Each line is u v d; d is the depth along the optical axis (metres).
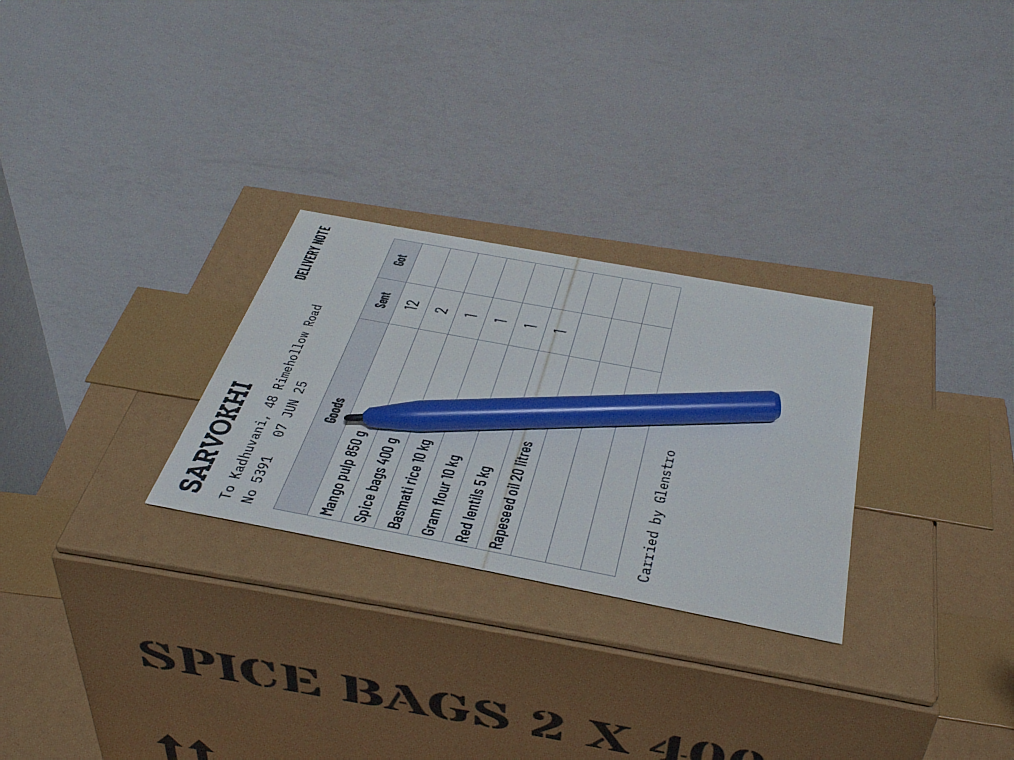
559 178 0.837
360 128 0.833
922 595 0.464
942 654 0.598
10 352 0.926
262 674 0.493
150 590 0.474
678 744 0.476
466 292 0.551
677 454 0.499
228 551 0.468
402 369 0.522
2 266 0.900
